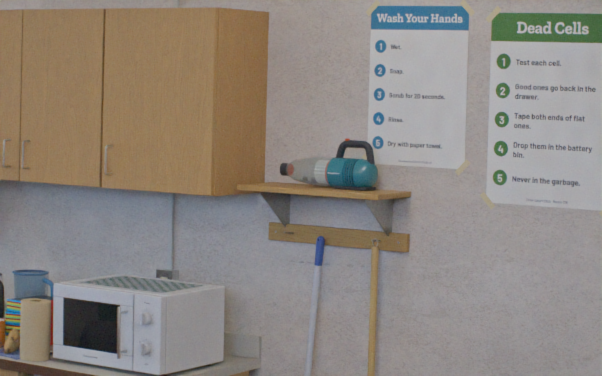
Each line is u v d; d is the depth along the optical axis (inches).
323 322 207.92
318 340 208.47
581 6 186.09
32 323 205.27
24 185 235.87
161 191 206.04
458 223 196.43
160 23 204.96
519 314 192.36
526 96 190.52
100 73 210.85
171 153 204.87
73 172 214.19
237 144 206.03
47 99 216.23
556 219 189.14
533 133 190.24
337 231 205.12
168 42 204.38
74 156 213.97
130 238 225.08
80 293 202.82
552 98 188.66
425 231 199.03
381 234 201.55
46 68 216.10
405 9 199.10
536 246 190.74
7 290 238.79
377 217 198.24
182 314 199.59
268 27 210.53
